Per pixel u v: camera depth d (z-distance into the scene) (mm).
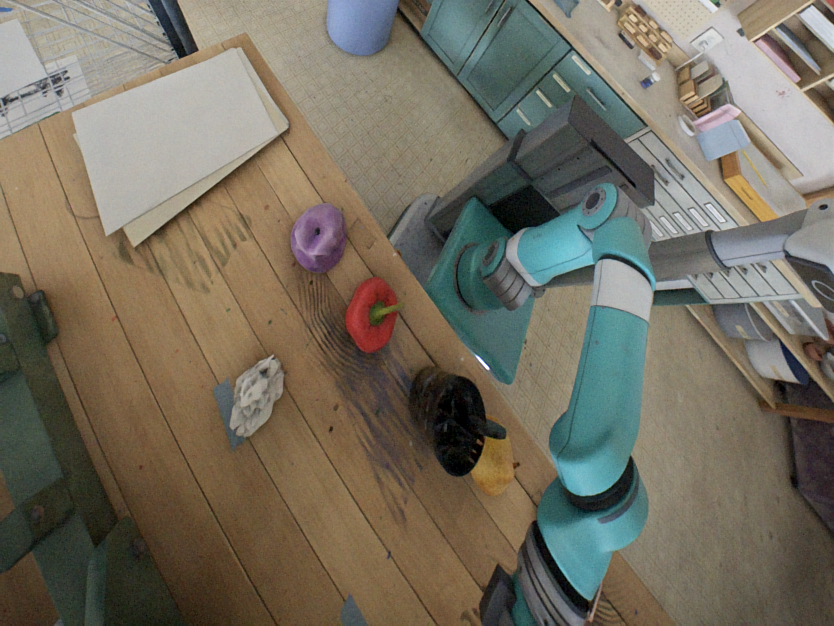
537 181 666
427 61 2004
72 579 210
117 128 425
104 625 182
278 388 355
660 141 1198
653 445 1289
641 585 394
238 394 336
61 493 226
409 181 1504
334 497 336
